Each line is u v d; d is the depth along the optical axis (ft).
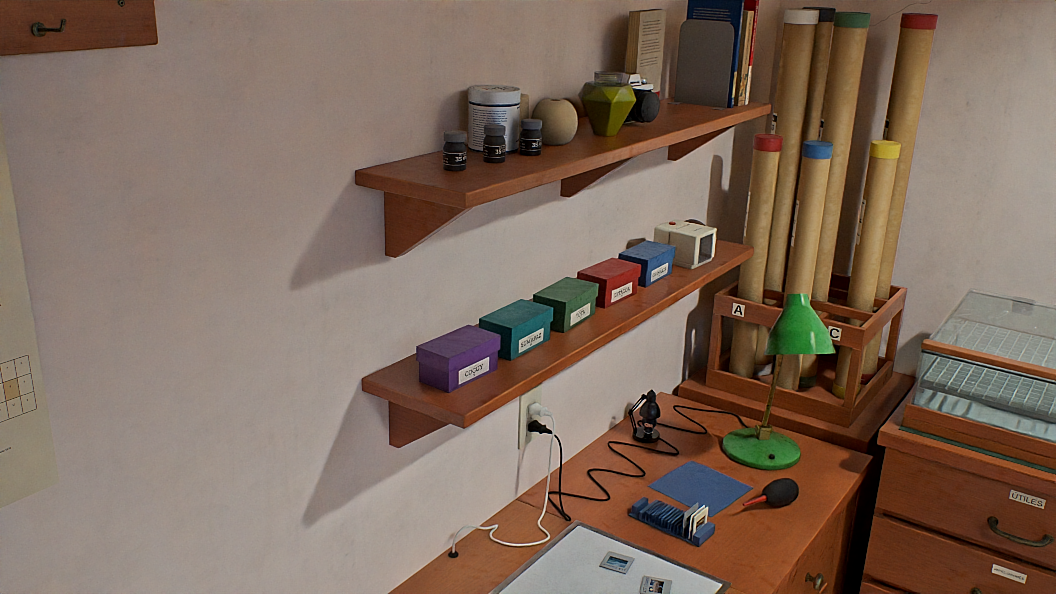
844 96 7.213
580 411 6.794
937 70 7.588
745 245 7.102
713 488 6.494
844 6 7.861
